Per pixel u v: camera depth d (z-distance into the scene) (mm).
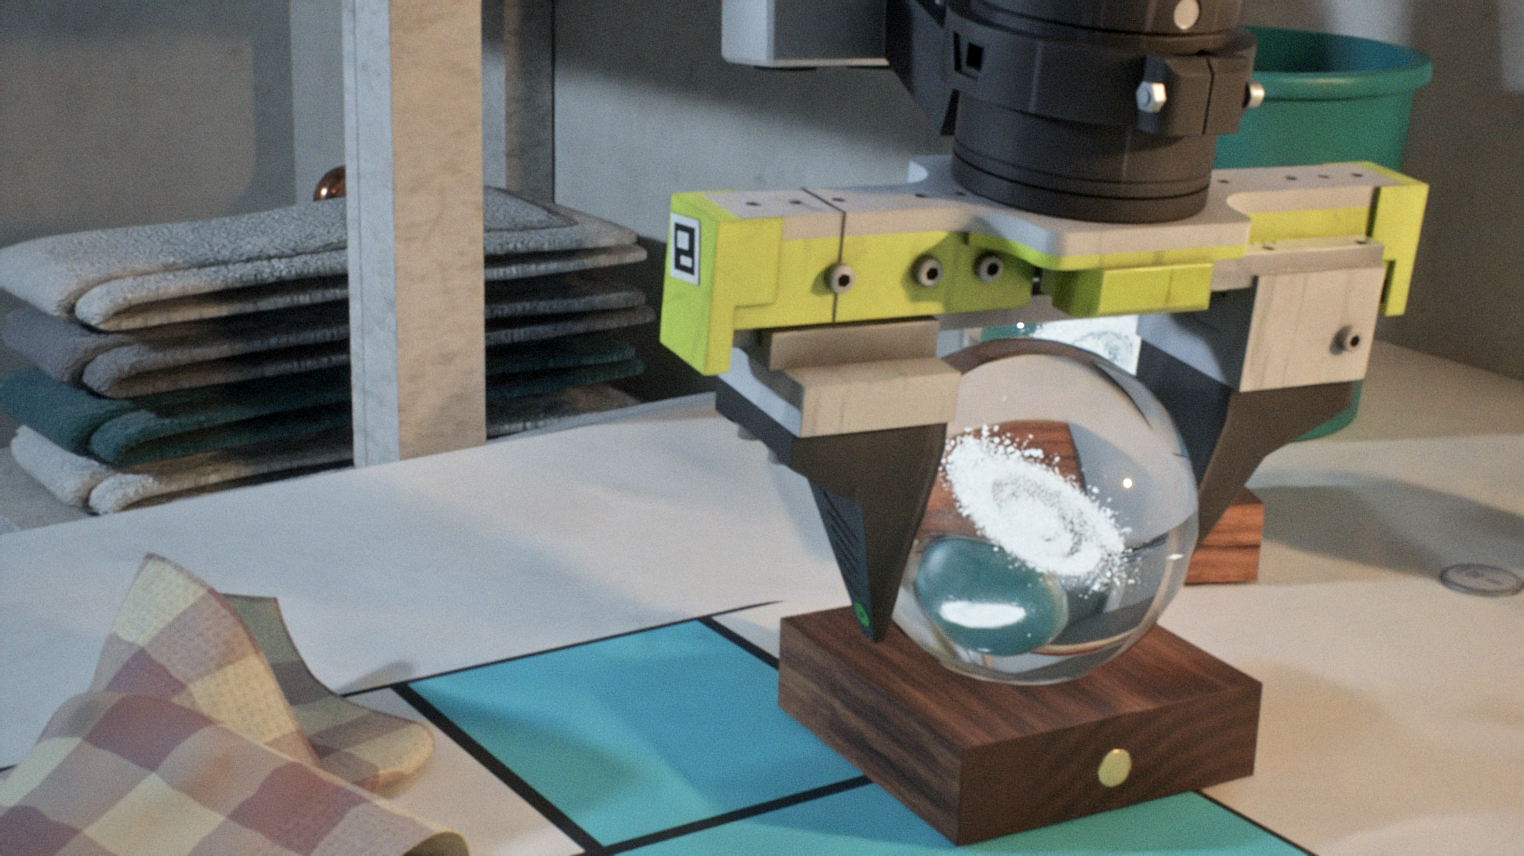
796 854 486
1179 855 489
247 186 1728
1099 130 464
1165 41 458
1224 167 749
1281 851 492
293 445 1200
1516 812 518
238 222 1239
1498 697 581
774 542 680
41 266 1147
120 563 650
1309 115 743
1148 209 472
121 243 1185
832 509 500
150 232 1210
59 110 1626
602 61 1371
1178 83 450
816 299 465
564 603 629
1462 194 884
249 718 480
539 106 1417
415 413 771
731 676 576
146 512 693
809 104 1213
